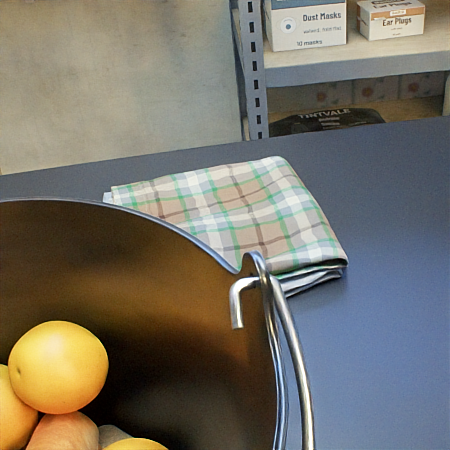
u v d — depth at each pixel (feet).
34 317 1.447
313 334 1.915
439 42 3.906
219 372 1.220
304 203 2.282
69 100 5.221
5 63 4.975
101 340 1.459
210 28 4.930
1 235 1.348
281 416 0.831
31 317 1.446
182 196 2.494
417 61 3.829
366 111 4.807
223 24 4.918
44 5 4.714
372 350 1.838
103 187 2.725
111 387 1.530
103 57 5.013
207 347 1.236
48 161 5.566
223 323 1.158
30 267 1.384
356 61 3.806
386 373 1.763
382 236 2.266
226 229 2.230
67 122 5.345
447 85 4.825
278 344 0.932
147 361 1.428
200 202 2.458
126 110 5.319
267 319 0.941
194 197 2.487
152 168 2.814
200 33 4.950
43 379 1.255
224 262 1.109
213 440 1.345
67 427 1.287
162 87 5.213
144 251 1.278
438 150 2.709
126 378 1.495
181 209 2.432
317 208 2.259
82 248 1.346
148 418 1.533
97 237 1.320
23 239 1.355
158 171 2.788
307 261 2.029
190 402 1.382
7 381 1.367
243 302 1.056
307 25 3.908
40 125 5.342
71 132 5.407
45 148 5.483
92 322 1.437
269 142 2.902
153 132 5.467
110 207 1.261
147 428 1.556
